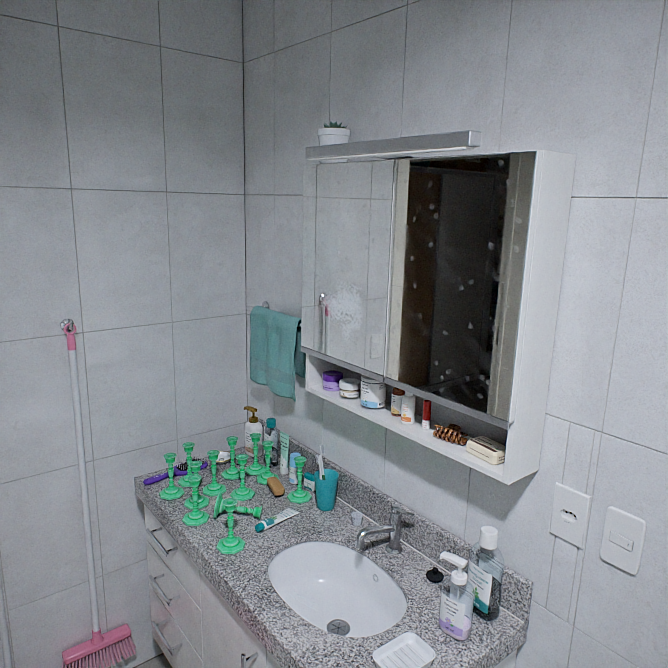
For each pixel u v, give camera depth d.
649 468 1.025
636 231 0.992
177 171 1.873
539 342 1.105
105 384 1.861
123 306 1.848
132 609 2.091
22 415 1.719
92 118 1.679
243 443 2.261
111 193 1.755
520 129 1.144
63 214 1.680
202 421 2.121
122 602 2.059
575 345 1.109
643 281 0.993
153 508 1.757
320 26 1.597
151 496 1.764
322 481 1.672
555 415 1.163
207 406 2.122
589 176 1.045
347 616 1.484
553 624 1.230
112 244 1.787
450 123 1.281
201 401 2.102
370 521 1.656
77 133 1.661
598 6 0.995
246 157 2.005
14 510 1.758
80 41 1.619
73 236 1.710
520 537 1.271
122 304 1.844
